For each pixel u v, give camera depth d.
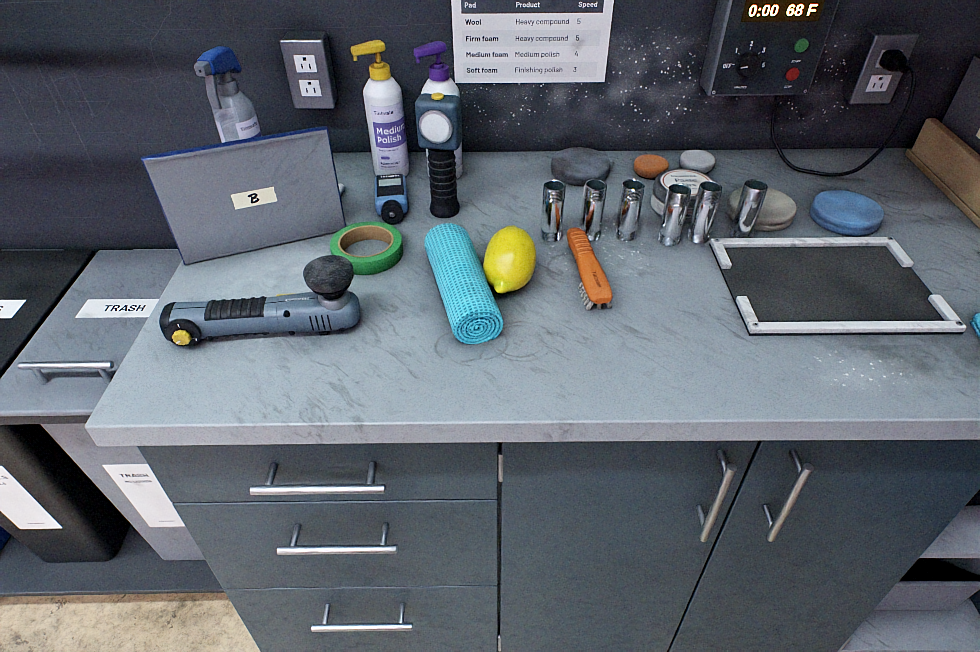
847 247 0.976
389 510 0.921
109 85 1.130
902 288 0.903
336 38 1.078
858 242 0.972
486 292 0.830
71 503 1.287
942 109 1.171
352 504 0.910
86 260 1.280
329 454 0.832
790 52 1.041
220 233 0.945
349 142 1.203
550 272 0.939
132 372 0.794
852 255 0.961
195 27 1.066
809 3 0.992
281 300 0.820
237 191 0.915
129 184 1.259
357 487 0.813
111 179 1.252
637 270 0.942
